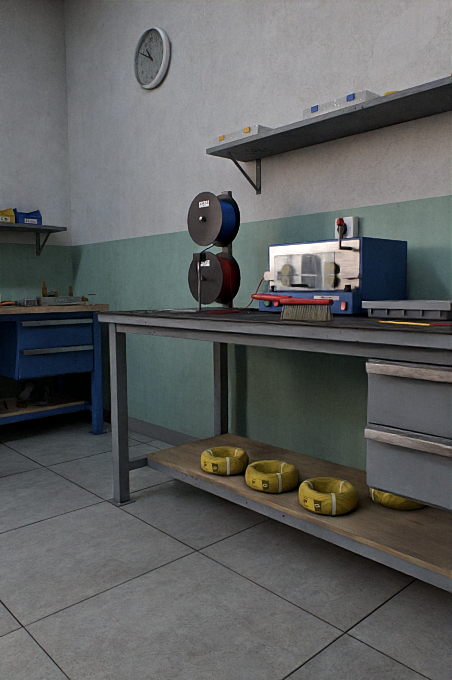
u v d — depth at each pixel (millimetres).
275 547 1848
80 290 3759
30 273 3617
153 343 3149
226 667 1265
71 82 3659
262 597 1550
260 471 1955
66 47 3678
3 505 2228
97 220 3526
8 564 1748
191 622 1436
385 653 1309
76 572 1695
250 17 2423
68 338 3157
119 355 2179
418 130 1880
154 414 3190
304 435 2351
